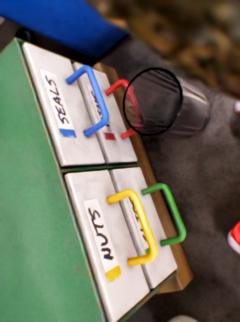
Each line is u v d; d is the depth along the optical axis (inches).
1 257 11.53
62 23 13.23
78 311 9.24
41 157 10.02
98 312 8.76
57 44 19.05
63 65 11.94
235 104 12.19
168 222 14.35
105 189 10.88
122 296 9.41
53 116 10.19
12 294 11.17
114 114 13.70
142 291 10.28
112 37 15.39
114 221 10.56
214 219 13.58
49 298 10.00
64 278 9.56
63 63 11.99
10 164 11.03
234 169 12.99
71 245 9.33
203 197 13.83
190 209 14.22
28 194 10.49
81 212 9.41
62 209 9.52
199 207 13.96
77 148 10.53
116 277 9.50
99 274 9.02
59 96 10.88
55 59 11.66
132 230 11.34
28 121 10.34
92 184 10.40
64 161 9.75
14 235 11.03
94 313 8.86
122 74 16.23
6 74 10.93
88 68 10.96
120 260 10.00
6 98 11.00
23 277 10.78
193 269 14.27
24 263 10.73
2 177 11.35
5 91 11.01
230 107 13.00
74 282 9.30
